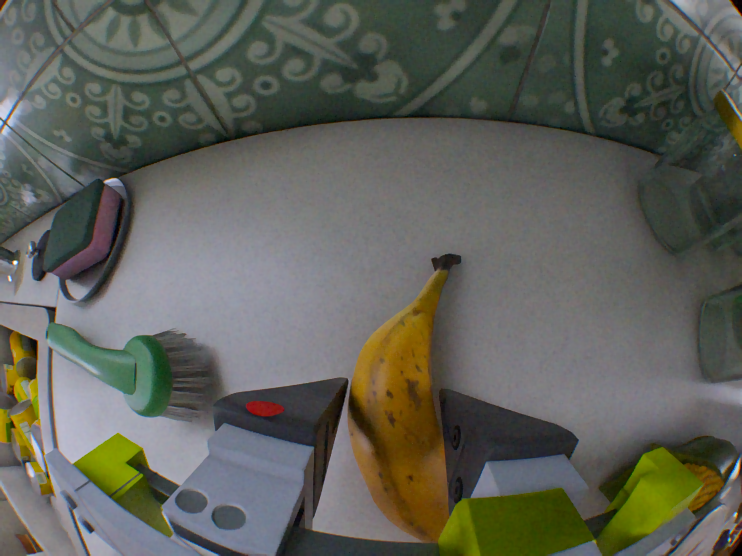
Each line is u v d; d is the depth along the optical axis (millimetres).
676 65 58
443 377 120
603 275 123
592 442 98
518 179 144
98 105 112
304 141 166
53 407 130
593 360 111
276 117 165
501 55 113
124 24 68
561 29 83
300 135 168
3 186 125
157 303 145
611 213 132
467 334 124
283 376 127
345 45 116
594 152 146
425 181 149
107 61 84
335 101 156
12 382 247
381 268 137
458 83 138
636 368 105
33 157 120
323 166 158
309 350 129
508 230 136
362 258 139
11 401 228
